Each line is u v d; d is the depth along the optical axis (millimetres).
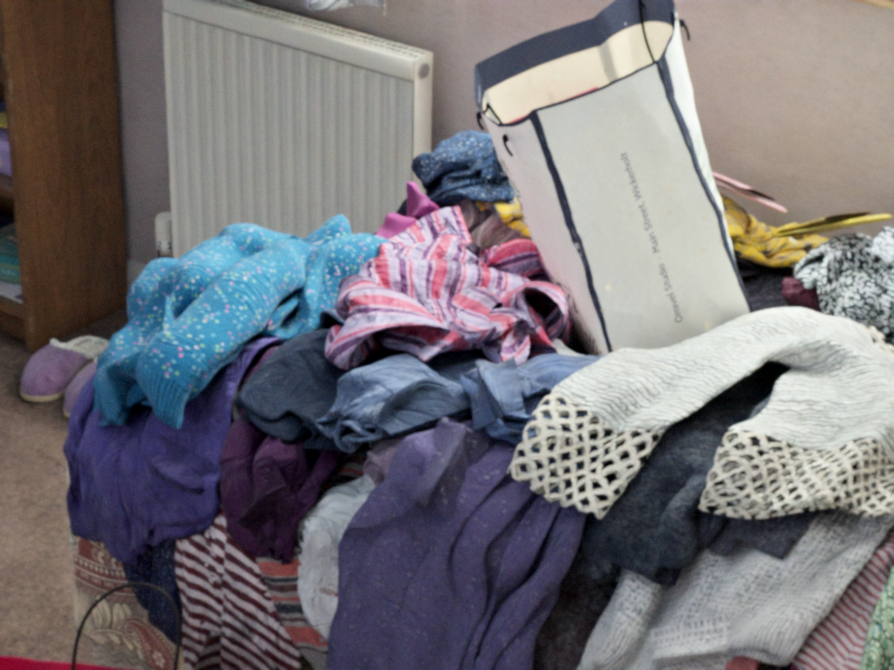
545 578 2081
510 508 2104
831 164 2992
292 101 3502
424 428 2200
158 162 3927
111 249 4022
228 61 3571
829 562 1957
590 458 2105
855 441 2026
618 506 2069
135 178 3987
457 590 2133
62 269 3923
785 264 2845
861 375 2128
